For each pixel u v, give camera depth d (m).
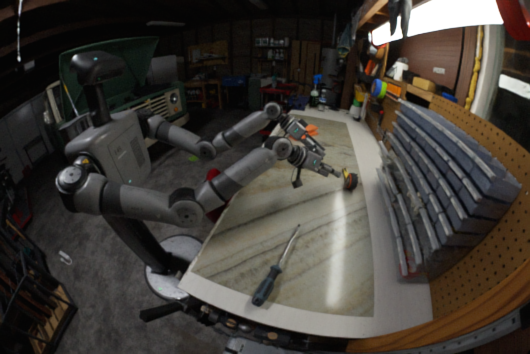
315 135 1.054
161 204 0.379
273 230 0.501
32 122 1.878
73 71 0.229
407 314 0.256
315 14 3.118
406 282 0.329
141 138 0.550
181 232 1.462
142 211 0.350
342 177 0.714
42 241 0.885
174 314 0.868
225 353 0.548
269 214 0.551
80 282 0.792
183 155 2.566
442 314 0.193
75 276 0.811
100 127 0.361
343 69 3.589
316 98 1.562
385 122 0.929
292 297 0.341
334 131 1.128
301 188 0.654
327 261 0.416
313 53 3.567
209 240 0.463
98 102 0.336
